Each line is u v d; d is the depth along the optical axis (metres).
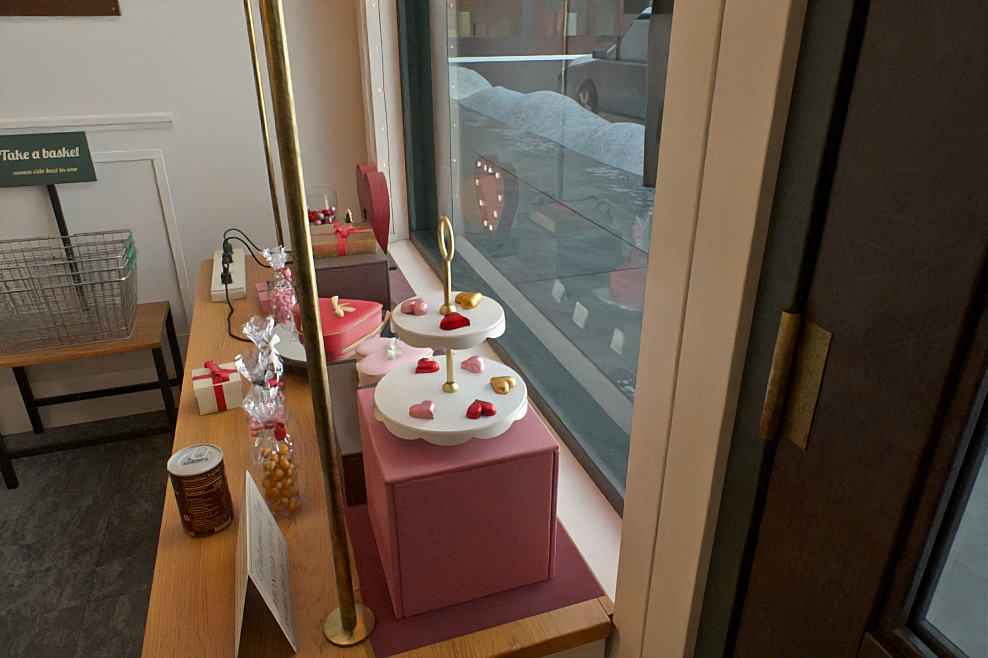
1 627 1.589
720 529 0.628
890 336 0.432
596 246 4.165
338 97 2.243
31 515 1.943
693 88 0.554
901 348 0.425
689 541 0.658
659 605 0.736
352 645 0.829
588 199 5.213
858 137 0.434
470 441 0.845
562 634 0.847
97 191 2.124
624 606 0.822
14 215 2.077
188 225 2.251
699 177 0.565
